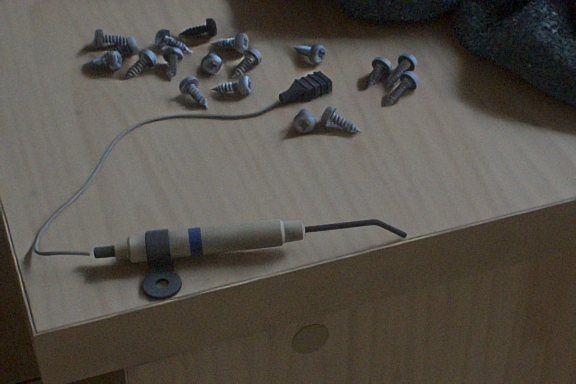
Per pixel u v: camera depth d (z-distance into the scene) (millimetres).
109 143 428
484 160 423
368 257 387
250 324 387
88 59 470
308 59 472
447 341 468
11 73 462
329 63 470
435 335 463
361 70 467
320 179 414
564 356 505
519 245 412
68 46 478
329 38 485
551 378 512
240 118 441
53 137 431
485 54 466
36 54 473
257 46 479
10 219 395
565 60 441
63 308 364
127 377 415
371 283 396
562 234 417
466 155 426
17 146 426
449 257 402
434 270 404
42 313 362
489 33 465
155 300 367
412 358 467
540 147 430
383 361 461
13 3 503
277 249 386
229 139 431
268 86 458
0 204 402
